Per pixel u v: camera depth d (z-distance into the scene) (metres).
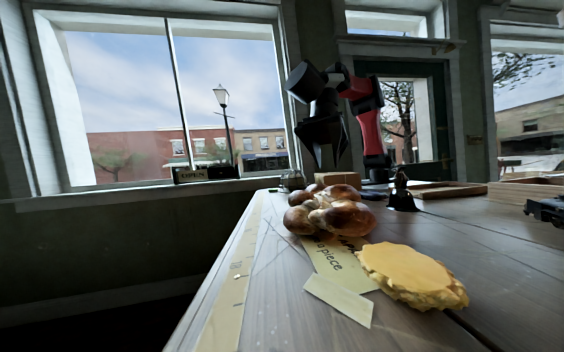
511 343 0.064
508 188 0.230
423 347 0.065
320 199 0.215
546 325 0.070
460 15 1.100
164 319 0.728
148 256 0.846
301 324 0.079
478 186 0.307
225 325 0.081
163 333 0.663
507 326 0.071
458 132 1.112
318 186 0.266
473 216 0.197
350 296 0.092
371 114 0.437
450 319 0.076
